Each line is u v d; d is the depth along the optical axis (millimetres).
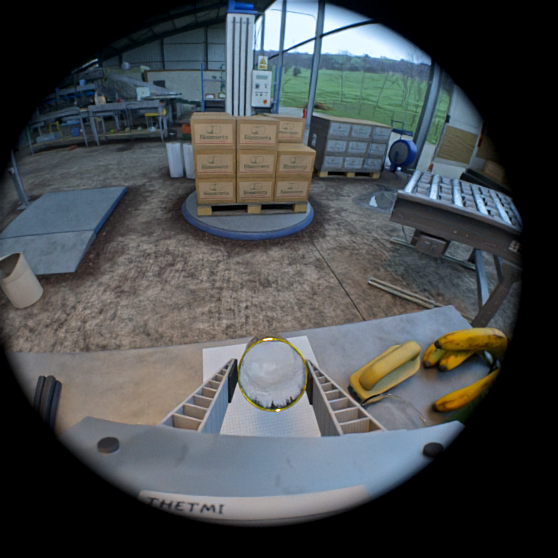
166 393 369
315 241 2287
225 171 2194
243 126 1984
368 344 463
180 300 1588
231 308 1554
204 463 52
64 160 4577
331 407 109
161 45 19489
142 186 3284
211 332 1396
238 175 2239
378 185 3860
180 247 2094
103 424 64
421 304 1594
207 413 100
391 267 2005
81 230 2121
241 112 3162
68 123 11096
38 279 1654
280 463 53
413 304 1651
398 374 374
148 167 4057
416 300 1612
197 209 2369
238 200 2396
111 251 1997
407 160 4007
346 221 2674
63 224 2194
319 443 60
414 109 41344
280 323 1474
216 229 2275
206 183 2232
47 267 1755
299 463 52
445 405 331
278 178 2329
